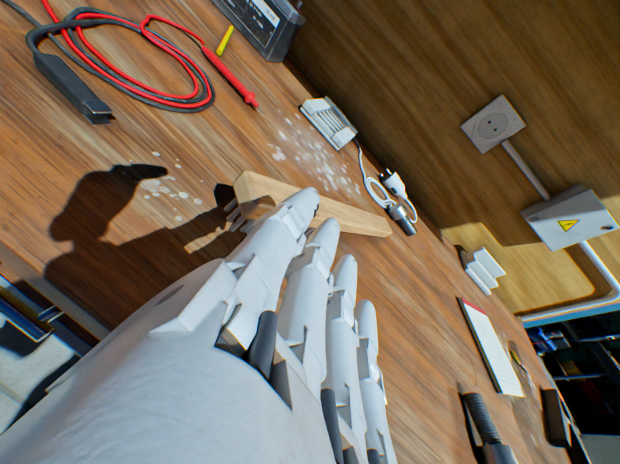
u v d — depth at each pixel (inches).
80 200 5.02
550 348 155.45
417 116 20.35
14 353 23.92
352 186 15.34
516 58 16.41
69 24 6.99
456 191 22.24
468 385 11.54
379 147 22.82
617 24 14.14
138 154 6.49
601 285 21.69
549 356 185.91
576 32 14.87
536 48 15.83
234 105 11.12
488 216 22.31
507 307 26.12
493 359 14.45
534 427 13.97
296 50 21.25
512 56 16.43
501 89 17.50
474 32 16.53
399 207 16.04
